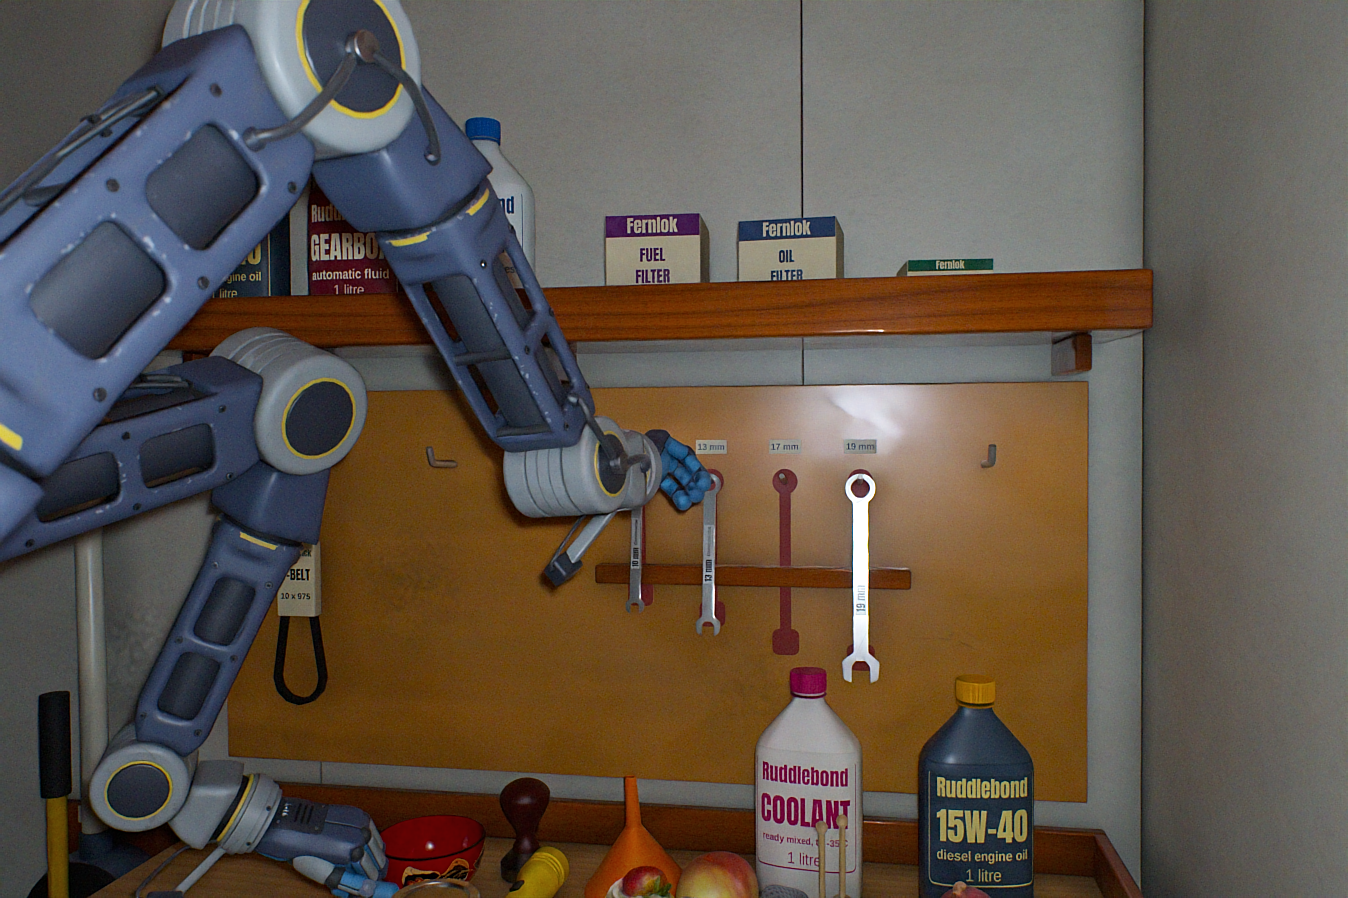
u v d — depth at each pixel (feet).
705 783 3.986
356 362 4.195
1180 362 3.255
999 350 3.754
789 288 3.265
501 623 4.064
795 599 3.859
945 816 3.356
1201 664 3.064
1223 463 2.875
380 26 1.681
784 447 3.851
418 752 4.139
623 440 2.433
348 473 4.161
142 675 4.402
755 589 3.885
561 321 3.398
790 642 3.866
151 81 1.530
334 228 3.764
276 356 2.498
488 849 3.976
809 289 3.254
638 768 3.982
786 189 3.874
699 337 3.325
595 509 2.324
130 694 4.415
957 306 3.176
